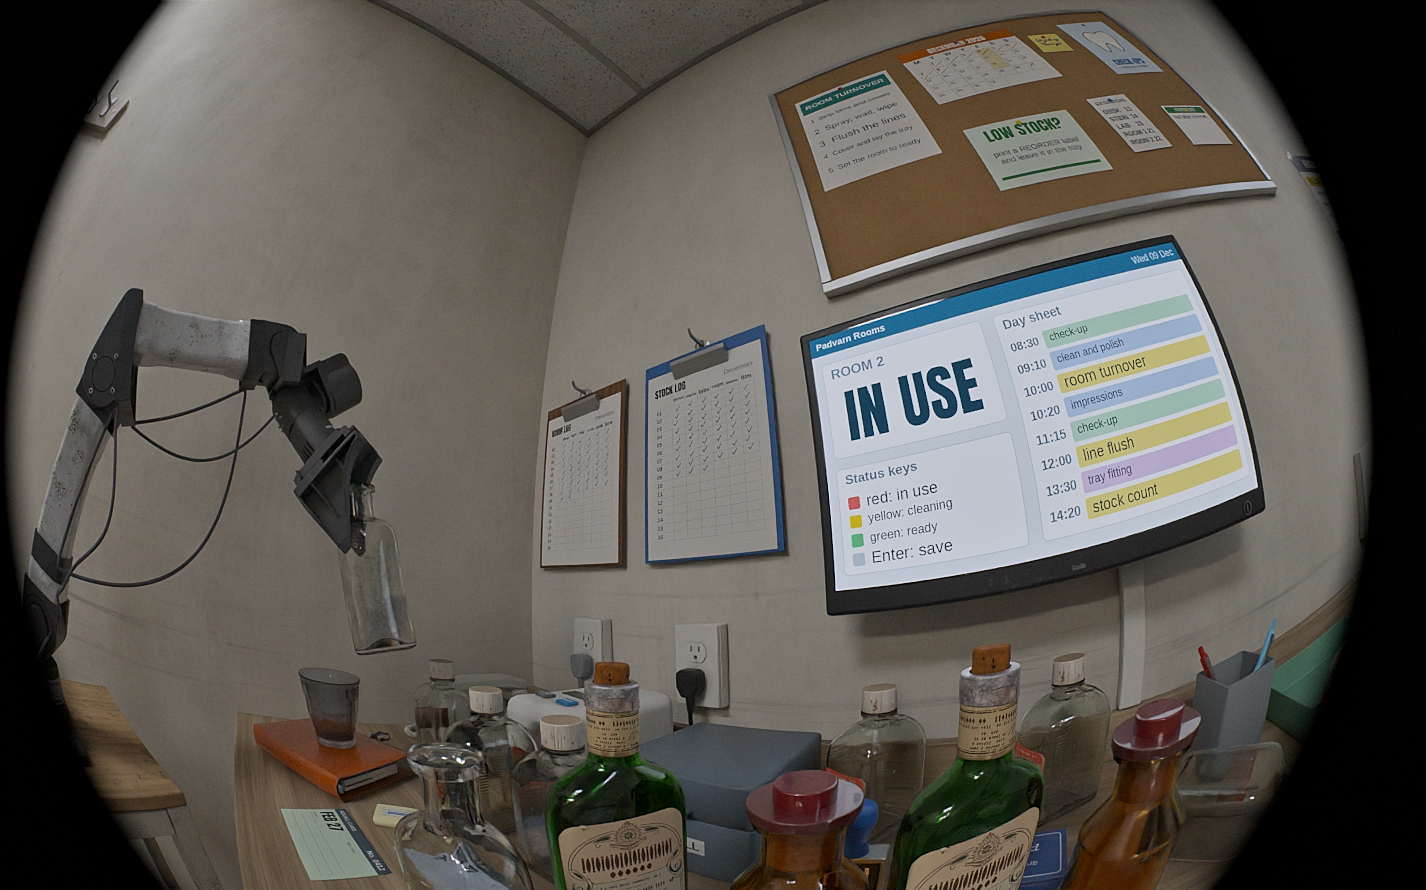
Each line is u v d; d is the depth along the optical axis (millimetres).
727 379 655
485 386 856
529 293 994
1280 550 121
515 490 870
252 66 324
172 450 318
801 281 633
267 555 440
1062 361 312
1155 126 250
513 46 894
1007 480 331
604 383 850
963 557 341
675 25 895
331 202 581
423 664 615
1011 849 88
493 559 792
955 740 346
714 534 605
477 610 735
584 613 740
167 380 313
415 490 691
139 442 260
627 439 773
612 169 1094
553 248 1083
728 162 804
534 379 966
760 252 694
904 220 530
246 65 308
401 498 665
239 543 402
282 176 478
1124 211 317
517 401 917
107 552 173
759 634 543
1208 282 233
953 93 500
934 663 403
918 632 425
